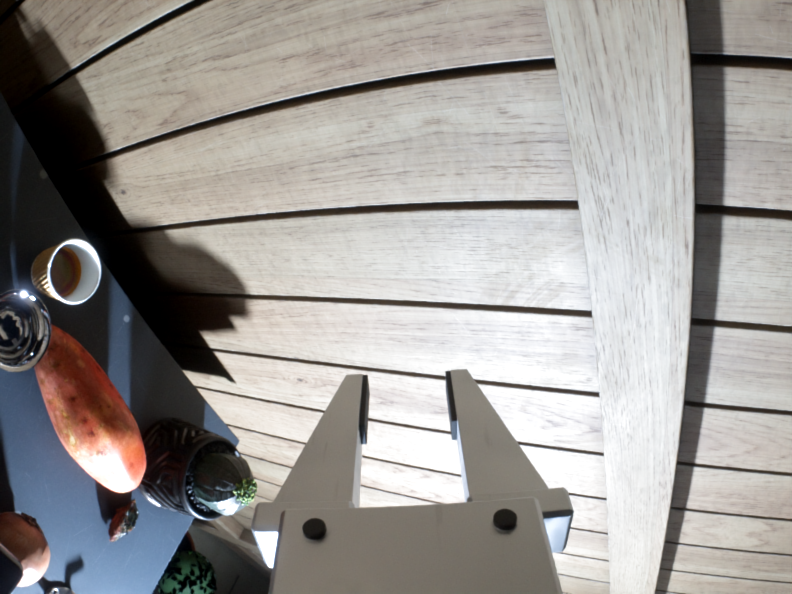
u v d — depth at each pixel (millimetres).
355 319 550
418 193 407
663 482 503
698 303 391
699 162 310
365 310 534
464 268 449
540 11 274
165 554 613
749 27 237
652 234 313
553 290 434
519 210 388
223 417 887
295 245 497
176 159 460
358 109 365
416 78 343
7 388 416
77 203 572
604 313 374
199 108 405
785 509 546
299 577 118
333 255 490
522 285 441
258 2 316
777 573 666
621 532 610
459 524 134
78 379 439
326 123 383
